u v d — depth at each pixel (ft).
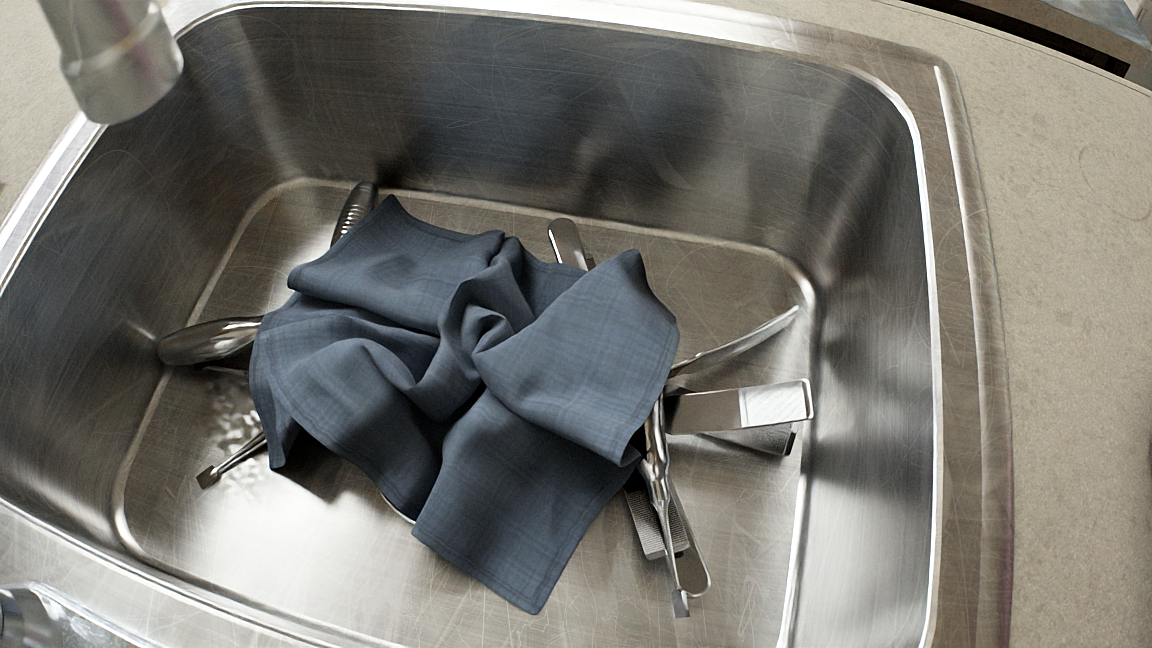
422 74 1.581
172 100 1.497
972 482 0.884
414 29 1.482
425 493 1.437
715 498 1.467
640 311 1.440
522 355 1.410
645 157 1.645
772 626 1.325
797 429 1.495
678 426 1.461
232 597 1.348
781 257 1.769
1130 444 0.903
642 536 1.365
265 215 1.880
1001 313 1.020
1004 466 0.888
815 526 1.355
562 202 1.822
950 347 0.993
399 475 1.404
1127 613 0.765
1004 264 1.081
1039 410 0.943
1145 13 3.606
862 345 1.330
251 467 1.507
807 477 1.474
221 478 1.494
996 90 1.317
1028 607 0.793
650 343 1.409
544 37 1.439
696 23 1.384
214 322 1.575
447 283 1.578
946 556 0.834
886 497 1.048
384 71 1.593
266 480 1.494
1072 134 1.260
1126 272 1.074
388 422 1.368
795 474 1.488
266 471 1.505
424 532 1.345
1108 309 1.033
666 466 1.363
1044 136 1.250
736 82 1.425
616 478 1.438
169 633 0.792
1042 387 0.962
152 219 1.512
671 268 1.765
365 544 1.424
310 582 1.380
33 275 1.169
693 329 1.676
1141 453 0.893
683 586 1.340
